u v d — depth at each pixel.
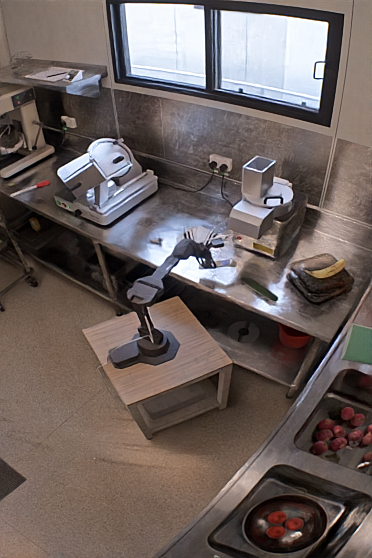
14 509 1.541
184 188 2.412
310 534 1.020
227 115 1.953
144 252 1.985
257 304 1.708
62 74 2.190
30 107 2.535
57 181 2.521
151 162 2.454
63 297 2.861
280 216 1.764
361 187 1.784
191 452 1.913
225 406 2.111
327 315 1.639
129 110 2.301
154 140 2.350
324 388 1.365
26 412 2.095
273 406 2.137
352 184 1.803
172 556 0.842
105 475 1.784
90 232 2.114
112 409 2.144
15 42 2.457
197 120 2.078
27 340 2.543
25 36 2.362
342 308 1.664
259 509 1.138
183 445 1.951
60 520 1.518
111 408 2.150
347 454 1.348
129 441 1.971
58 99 2.596
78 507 1.601
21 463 1.803
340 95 1.557
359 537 0.841
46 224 3.103
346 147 1.701
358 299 2.239
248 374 2.330
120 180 2.254
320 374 1.418
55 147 2.897
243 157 2.071
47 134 2.896
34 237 2.981
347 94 1.537
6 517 1.487
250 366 2.153
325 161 1.810
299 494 1.125
